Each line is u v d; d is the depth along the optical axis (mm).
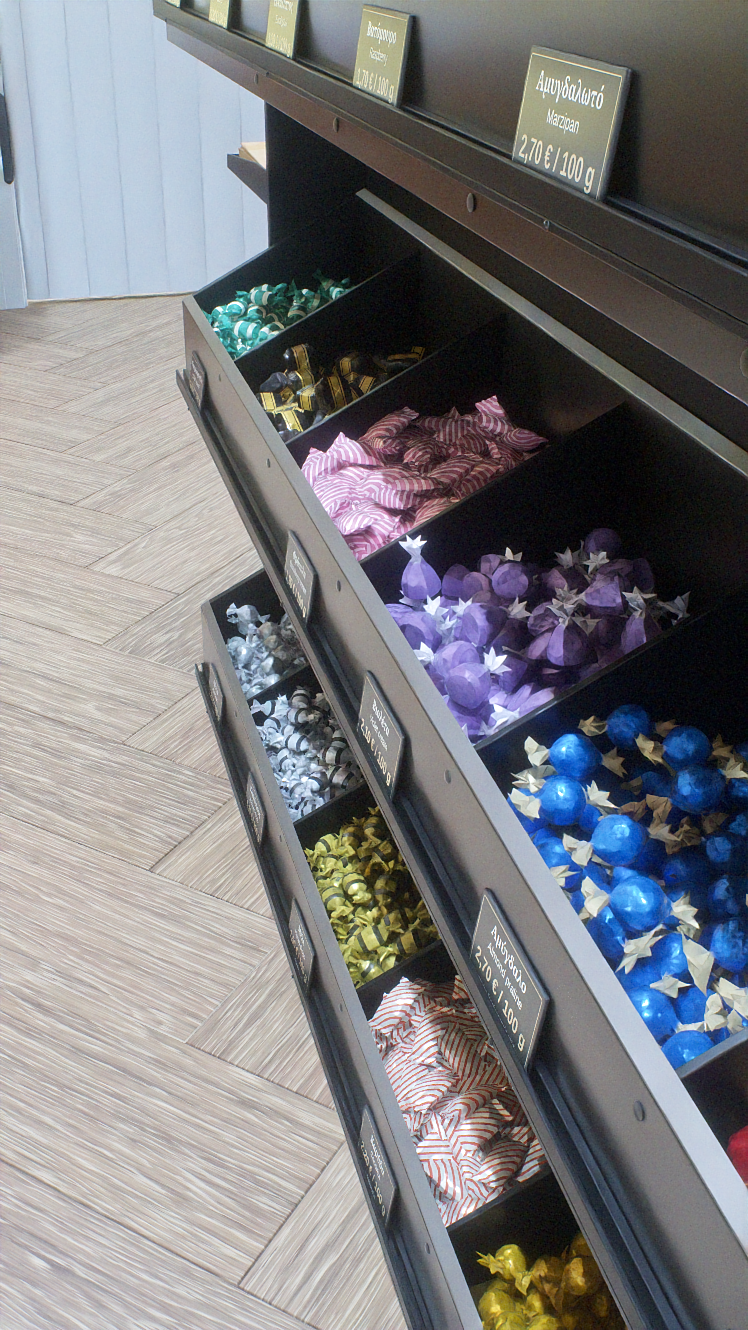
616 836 567
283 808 1181
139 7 2978
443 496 909
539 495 831
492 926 595
